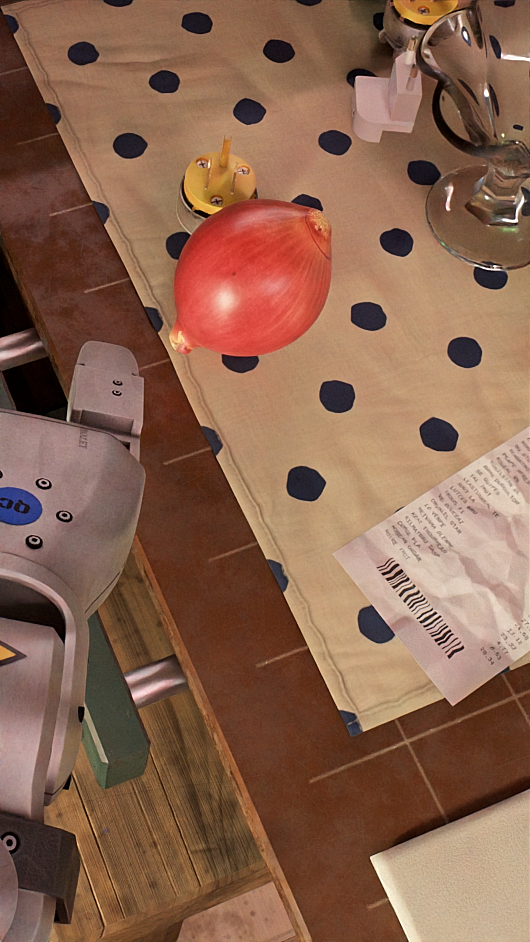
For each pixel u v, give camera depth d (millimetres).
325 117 855
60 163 829
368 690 653
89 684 664
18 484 503
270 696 652
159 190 818
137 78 867
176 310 770
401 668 660
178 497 708
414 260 796
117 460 528
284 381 747
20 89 861
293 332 717
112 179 821
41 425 535
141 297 774
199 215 763
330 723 645
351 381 749
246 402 739
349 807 624
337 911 600
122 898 747
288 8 908
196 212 764
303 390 744
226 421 732
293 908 601
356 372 752
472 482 717
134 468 531
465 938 592
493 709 652
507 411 742
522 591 684
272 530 697
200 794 779
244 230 712
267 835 616
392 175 831
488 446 729
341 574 686
